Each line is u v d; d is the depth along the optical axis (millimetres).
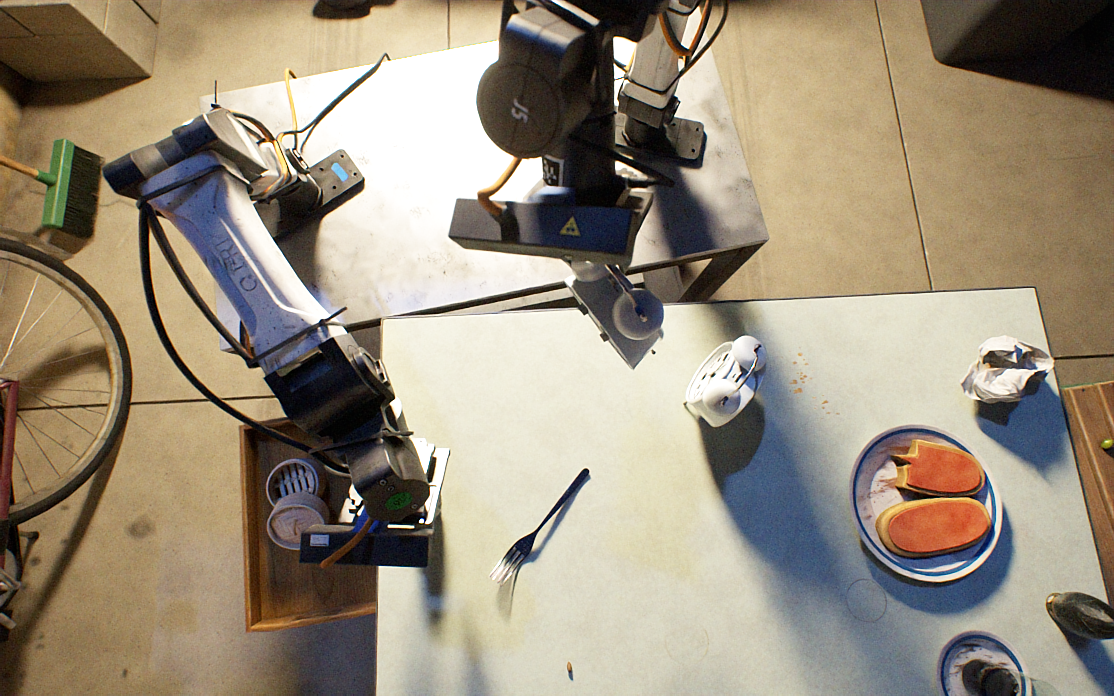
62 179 1529
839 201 1626
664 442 756
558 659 701
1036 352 751
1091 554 723
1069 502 736
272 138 655
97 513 1458
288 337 435
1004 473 745
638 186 394
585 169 377
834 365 777
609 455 753
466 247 370
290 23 1765
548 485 746
